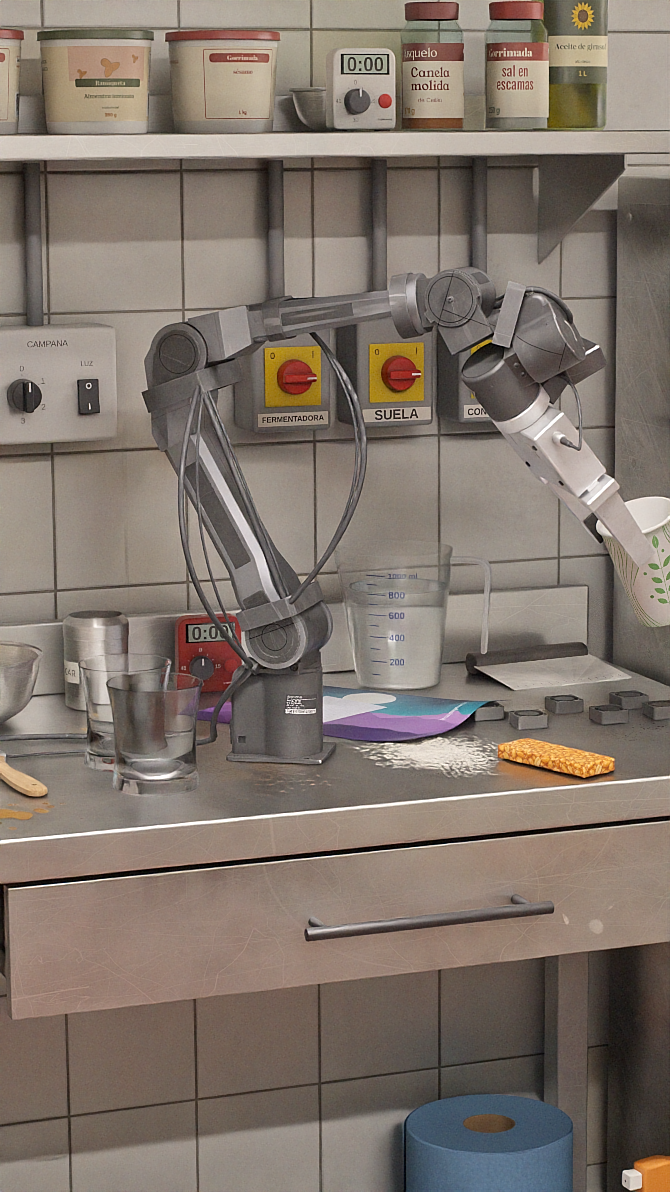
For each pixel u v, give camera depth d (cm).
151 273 292.4
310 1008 312.6
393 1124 318.7
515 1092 323.8
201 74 274.0
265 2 292.0
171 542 298.0
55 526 293.2
